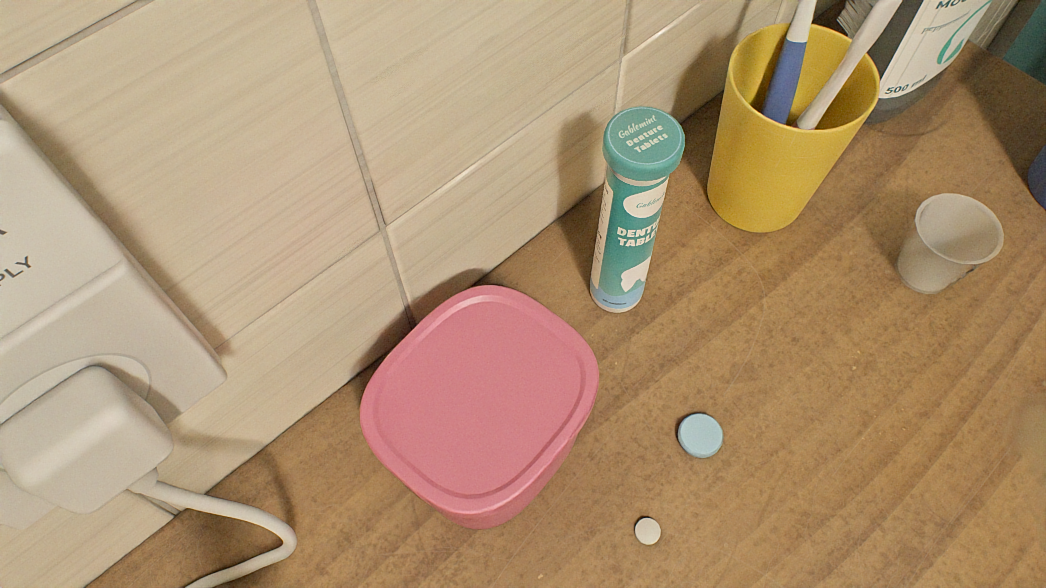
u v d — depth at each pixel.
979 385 0.414
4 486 0.242
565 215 0.471
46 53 0.195
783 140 0.380
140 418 0.230
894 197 0.473
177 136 0.237
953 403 0.410
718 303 0.441
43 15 0.186
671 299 0.442
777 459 0.397
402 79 0.291
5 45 0.185
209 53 0.226
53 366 0.222
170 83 0.223
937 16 0.419
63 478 0.220
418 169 0.337
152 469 0.262
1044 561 0.371
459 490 0.332
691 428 0.400
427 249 0.389
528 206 0.435
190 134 0.240
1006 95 0.509
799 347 0.427
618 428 0.407
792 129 0.371
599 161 0.461
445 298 0.440
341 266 0.346
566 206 0.471
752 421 0.407
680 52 0.439
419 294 0.415
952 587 0.367
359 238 0.341
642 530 0.378
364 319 0.392
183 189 0.253
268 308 0.329
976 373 0.418
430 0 0.274
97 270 0.210
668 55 0.431
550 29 0.336
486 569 0.374
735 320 0.435
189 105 0.233
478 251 0.429
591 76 0.387
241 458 0.400
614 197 0.350
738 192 0.434
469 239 0.413
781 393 0.414
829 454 0.398
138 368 0.248
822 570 0.371
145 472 0.247
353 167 0.306
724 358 0.424
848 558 0.374
